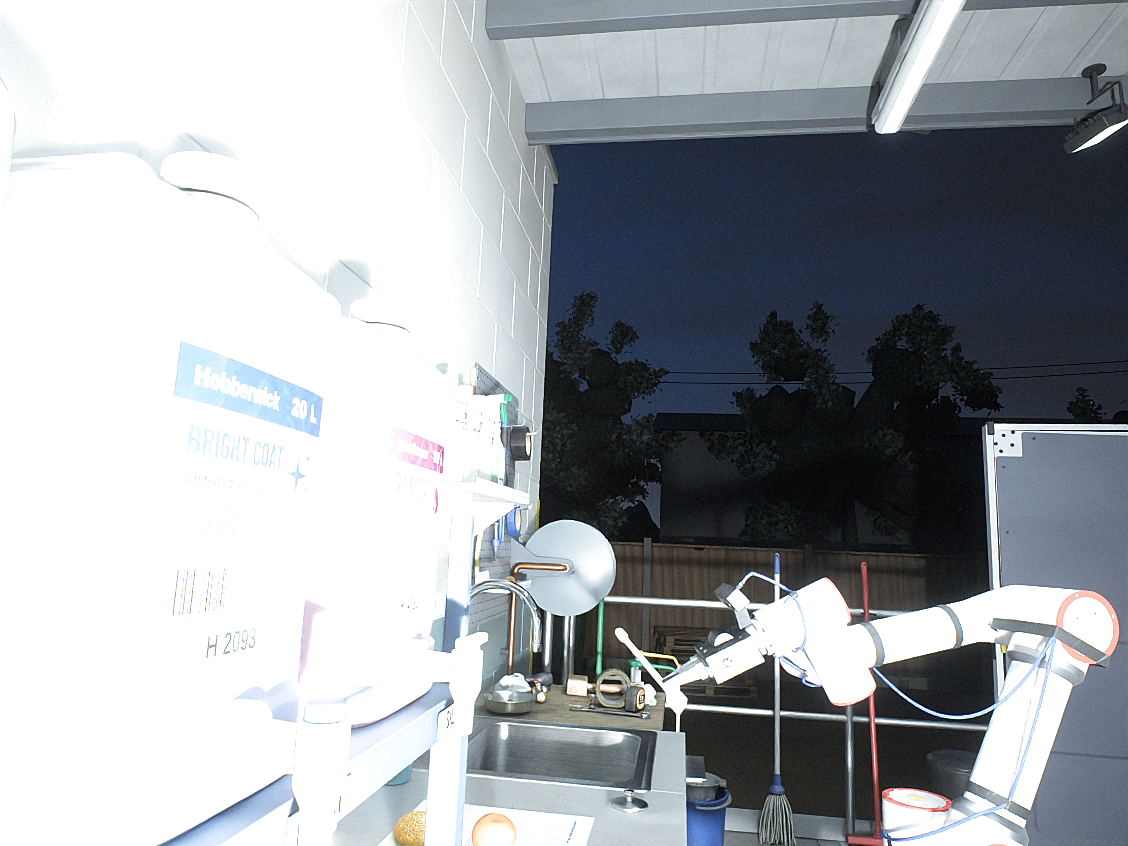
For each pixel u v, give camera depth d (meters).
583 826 1.185
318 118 1.219
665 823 1.214
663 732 1.805
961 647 10.431
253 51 1.032
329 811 0.413
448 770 0.814
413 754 0.670
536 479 3.101
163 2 0.851
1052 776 3.157
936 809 1.252
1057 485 3.337
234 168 0.477
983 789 1.164
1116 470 3.293
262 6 1.050
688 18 2.119
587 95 2.715
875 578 10.774
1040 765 1.159
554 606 2.574
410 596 0.719
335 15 1.269
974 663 10.371
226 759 0.407
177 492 0.389
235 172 0.478
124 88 0.798
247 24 1.020
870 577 10.780
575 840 1.128
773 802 3.374
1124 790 3.089
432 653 0.709
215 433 0.416
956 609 1.352
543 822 1.194
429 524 0.772
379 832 1.126
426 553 0.764
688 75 2.571
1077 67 2.432
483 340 2.246
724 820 3.193
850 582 10.818
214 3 0.943
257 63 1.042
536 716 1.998
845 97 2.584
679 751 1.644
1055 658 1.186
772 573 11.010
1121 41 2.288
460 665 0.694
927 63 2.050
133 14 0.804
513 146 2.590
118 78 0.789
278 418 0.480
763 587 10.989
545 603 2.581
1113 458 3.304
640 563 11.330
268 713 0.446
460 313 2.013
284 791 0.467
